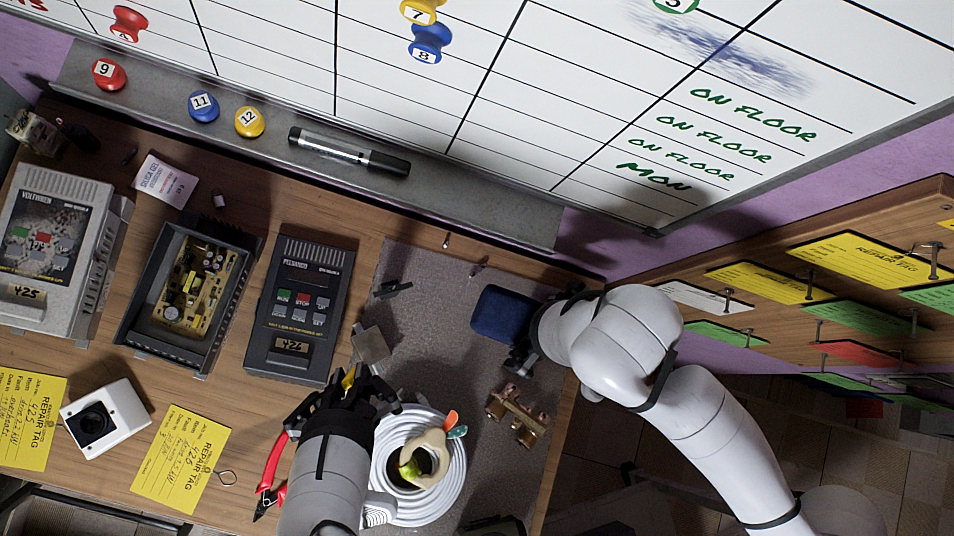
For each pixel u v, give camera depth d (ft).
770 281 2.684
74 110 3.204
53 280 2.754
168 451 3.111
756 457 1.967
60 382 3.050
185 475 3.113
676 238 2.772
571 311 2.260
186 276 2.990
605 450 6.278
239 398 3.207
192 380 3.173
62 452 3.023
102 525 5.352
